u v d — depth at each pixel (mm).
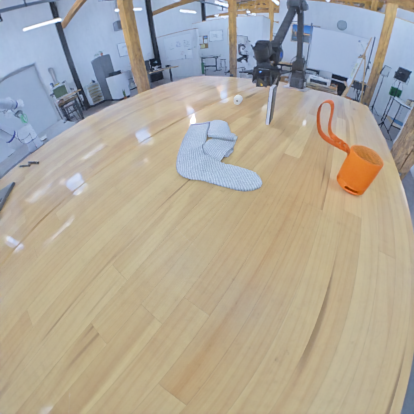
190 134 476
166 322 179
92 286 206
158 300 198
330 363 129
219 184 330
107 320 175
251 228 266
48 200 340
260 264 226
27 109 1483
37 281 199
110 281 213
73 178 392
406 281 171
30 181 418
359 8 1964
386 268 194
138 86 3119
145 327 174
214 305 193
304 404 102
